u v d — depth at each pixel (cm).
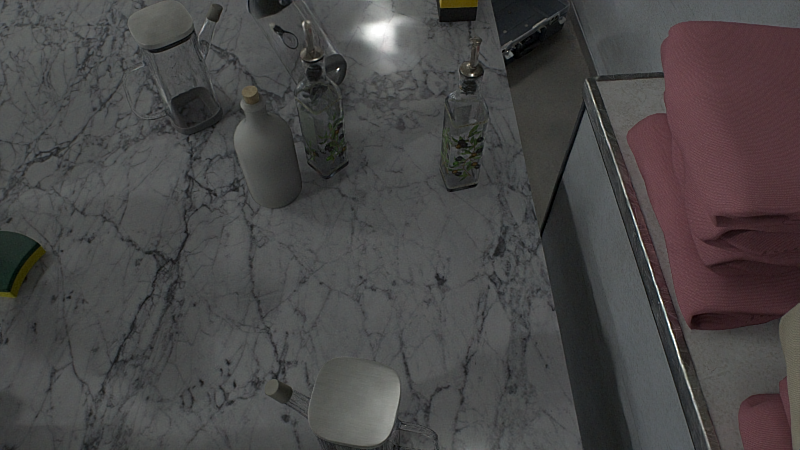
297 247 94.5
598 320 96.1
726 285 67.8
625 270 84.3
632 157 82.8
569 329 111.0
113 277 91.8
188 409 81.7
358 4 123.0
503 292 90.6
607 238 89.9
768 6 119.2
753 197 57.2
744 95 63.5
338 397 63.0
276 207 97.8
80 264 93.0
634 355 83.3
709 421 64.5
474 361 85.2
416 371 84.5
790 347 56.3
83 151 104.1
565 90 211.8
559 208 111.5
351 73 113.2
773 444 59.4
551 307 89.3
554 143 199.8
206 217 97.3
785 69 65.5
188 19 92.2
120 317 88.5
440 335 87.2
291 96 110.3
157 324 88.0
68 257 93.6
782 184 57.8
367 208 98.1
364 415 62.0
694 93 64.6
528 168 194.7
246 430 80.4
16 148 104.6
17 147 104.7
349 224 96.6
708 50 66.9
